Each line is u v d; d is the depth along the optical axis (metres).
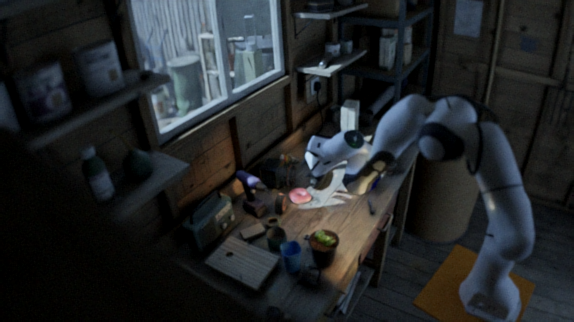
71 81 0.812
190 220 1.169
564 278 1.854
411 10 2.081
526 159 2.465
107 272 0.149
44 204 0.196
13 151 0.267
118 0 0.821
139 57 0.968
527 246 0.703
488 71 2.348
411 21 1.855
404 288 2.009
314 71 1.618
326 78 2.098
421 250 2.262
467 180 1.997
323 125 2.033
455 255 1.146
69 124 0.622
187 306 0.134
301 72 1.828
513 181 0.726
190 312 0.131
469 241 2.279
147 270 0.151
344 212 1.375
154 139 1.067
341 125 1.823
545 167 2.390
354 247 1.209
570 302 1.687
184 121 1.201
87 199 0.200
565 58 1.950
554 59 2.004
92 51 0.671
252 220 1.365
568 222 2.286
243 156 1.505
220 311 0.132
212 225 1.235
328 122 2.063
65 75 0.792
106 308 0.131
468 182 2.008
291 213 1.389
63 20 0.741
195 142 1.293
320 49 1.943
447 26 2.369
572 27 1.822
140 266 0.153
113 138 0.980
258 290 1.072
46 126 0.612
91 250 0.162
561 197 2.399
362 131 1.945
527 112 2.301
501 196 0.742
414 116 0.832
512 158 0.724
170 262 0.155
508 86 2.306
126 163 0.879
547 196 2.476
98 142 0.934
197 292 0.140
